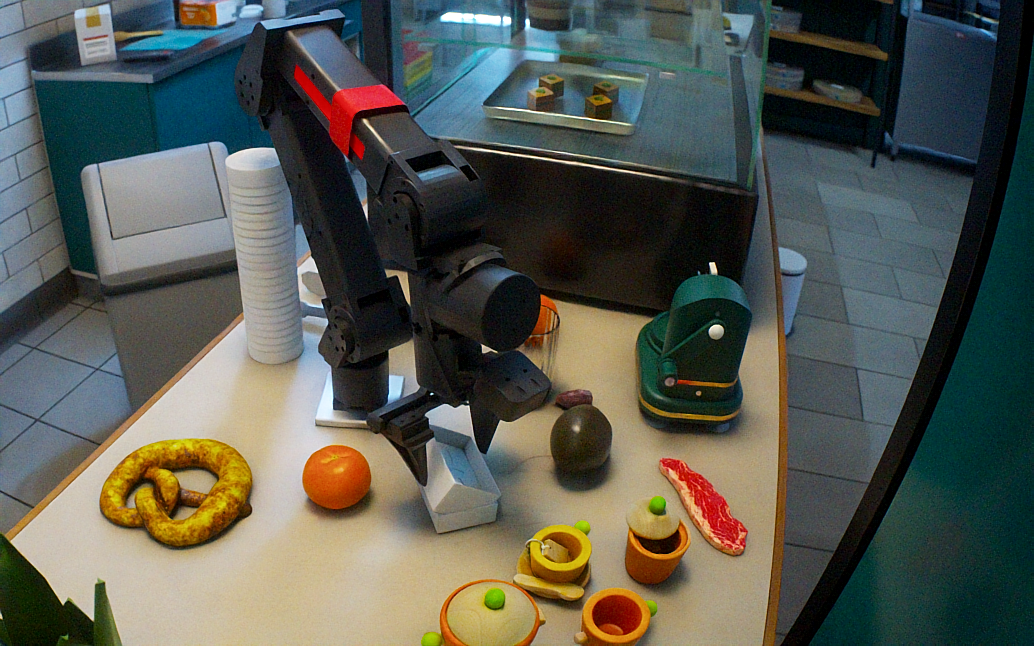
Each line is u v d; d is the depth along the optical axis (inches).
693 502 26.60
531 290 23.45
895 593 15.47
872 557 18.40
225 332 40.20
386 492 29.57
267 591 25.69
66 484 30.86
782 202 132.06
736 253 34.28
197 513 27.99
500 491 29.02
